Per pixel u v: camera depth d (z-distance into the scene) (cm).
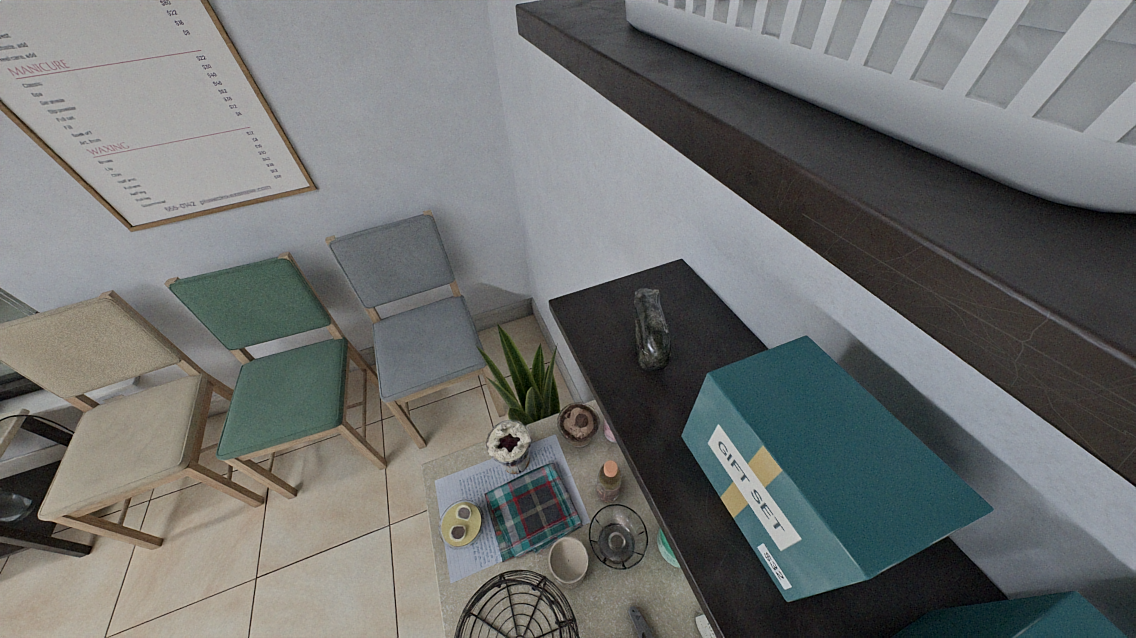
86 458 143.4
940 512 25.7
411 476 179.6
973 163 11.1
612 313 56.8
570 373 192.8
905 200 10.7
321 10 116.4
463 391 208.7
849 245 11.4
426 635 140.5
